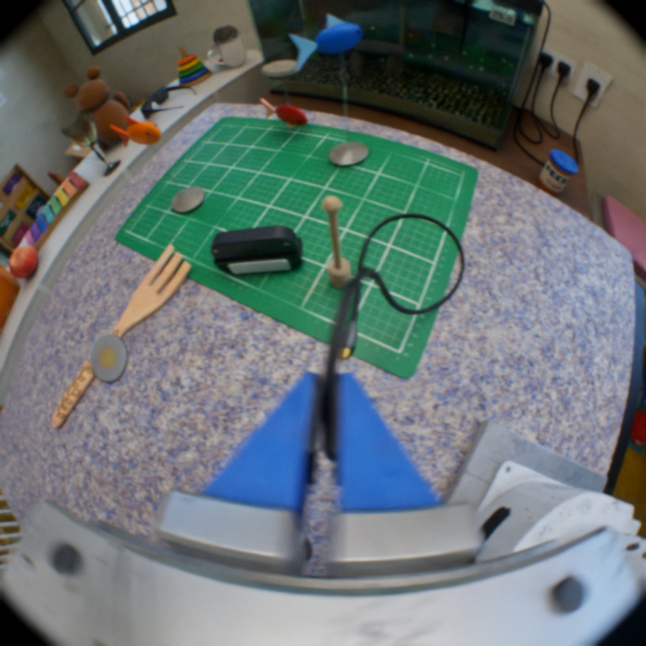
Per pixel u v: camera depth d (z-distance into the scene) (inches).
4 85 24.87
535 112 20.29
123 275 12.56
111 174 21.17
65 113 53.35
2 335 16.70
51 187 64.75
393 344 9.76
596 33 7.23
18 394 11.09
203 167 14.47
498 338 9.43
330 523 7.98
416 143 13.39
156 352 10.81
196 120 17.24
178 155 15.65
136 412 9.99
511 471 7.09
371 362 9.64
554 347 8.96
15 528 33.05
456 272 10.52
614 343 8.46
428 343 9.72
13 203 50.58
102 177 21.40
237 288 11.23
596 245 10.16
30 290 17.72
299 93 22.72
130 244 13.14
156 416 9.86
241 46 23.87
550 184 15.38
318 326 10.30
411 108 19.13
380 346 9.79
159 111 23.24
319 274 11.01
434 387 9.17
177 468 9.07
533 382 8.67
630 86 8.90
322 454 8.85
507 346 9.28
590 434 7.48
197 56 34.30
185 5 22.91
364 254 10.93
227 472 2.15
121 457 9.36
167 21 26.49
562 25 9.26
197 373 10.30
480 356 9.31
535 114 20.50
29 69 29.44
